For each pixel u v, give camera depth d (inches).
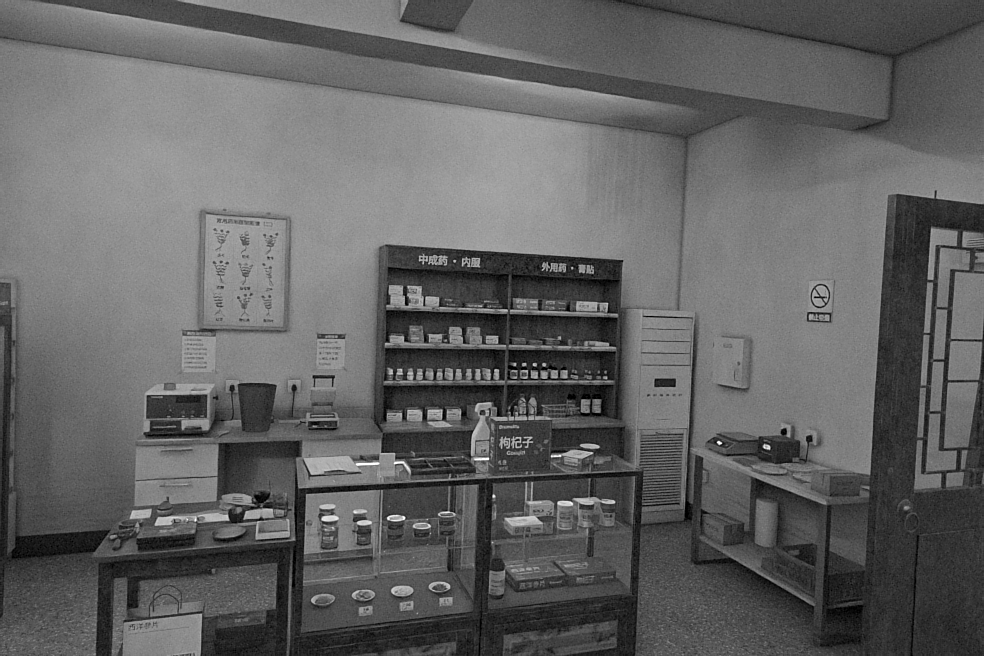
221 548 100.23
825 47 141.27
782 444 162.36
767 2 123.76
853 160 156.62
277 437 160.32
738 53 134.38
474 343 189.85
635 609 124.28
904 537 109.02
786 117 148.29
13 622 133.77
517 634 116.72
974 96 130.23
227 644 109.94
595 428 196.67
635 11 126.47
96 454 169.11
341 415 187.61
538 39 120.45
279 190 180.01
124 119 167.47
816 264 166.28
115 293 168.66
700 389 210.01
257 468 181.12
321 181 183.42
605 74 125.16
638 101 184.92
